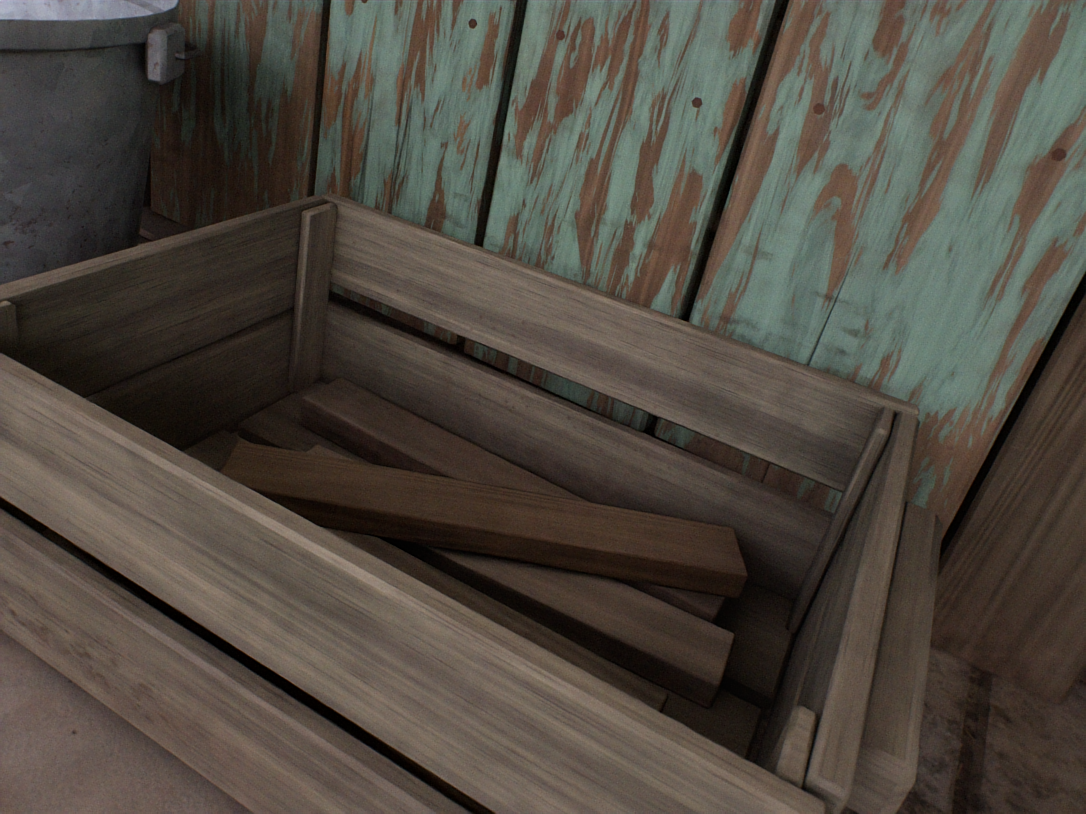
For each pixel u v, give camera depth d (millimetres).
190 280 479
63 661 380
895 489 362
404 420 555
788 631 473
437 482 472
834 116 455
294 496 442
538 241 574
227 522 288
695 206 510
